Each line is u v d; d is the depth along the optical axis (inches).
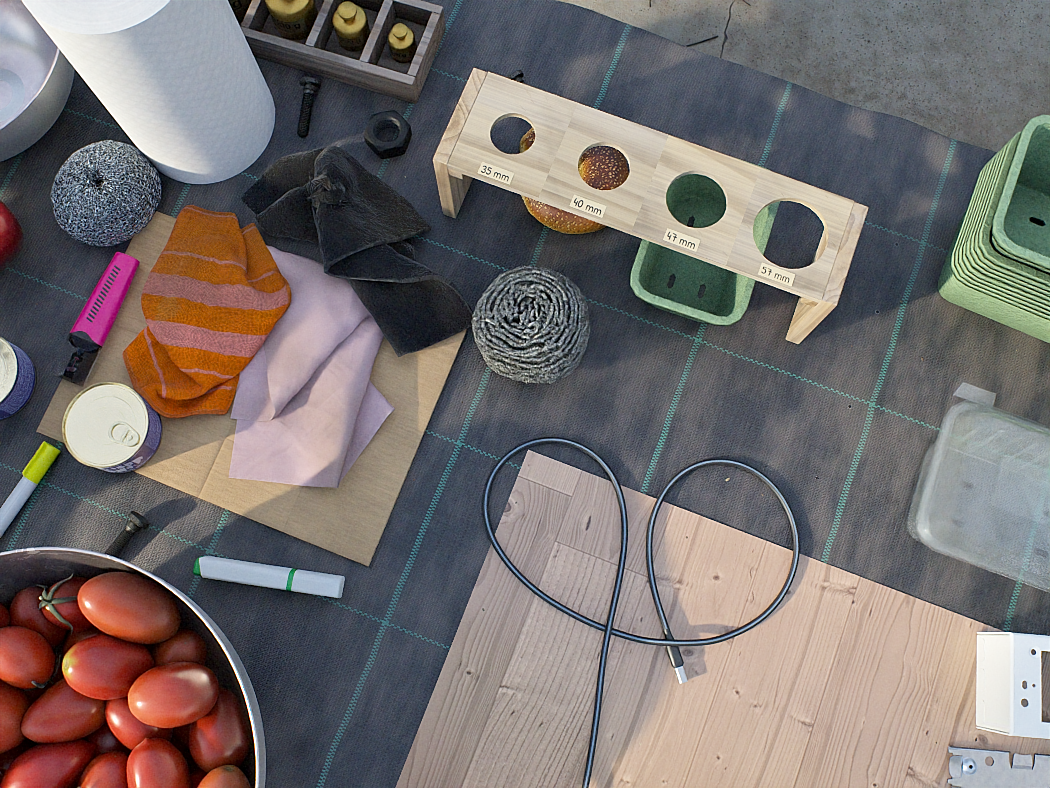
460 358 32.76
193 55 27.79
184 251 32.52
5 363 31.33
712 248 29.21
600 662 30.29
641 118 34.66
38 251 33.63
